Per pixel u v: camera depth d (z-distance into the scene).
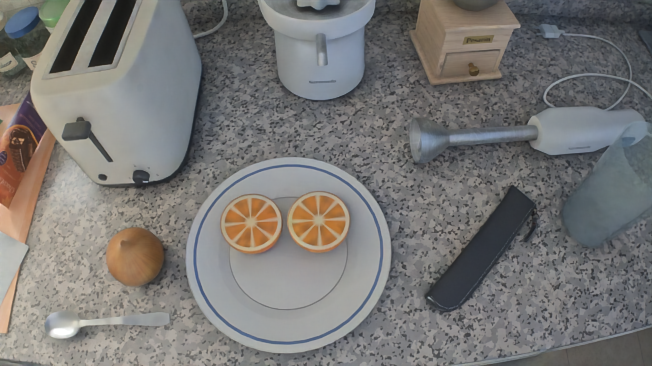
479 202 0.530
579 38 0.701
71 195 0.552
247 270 0.485
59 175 0.571
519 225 0.498
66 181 0.565
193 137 0.597
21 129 0.545
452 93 0.628
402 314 0.460
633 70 0.659
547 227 0.507
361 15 0.492
